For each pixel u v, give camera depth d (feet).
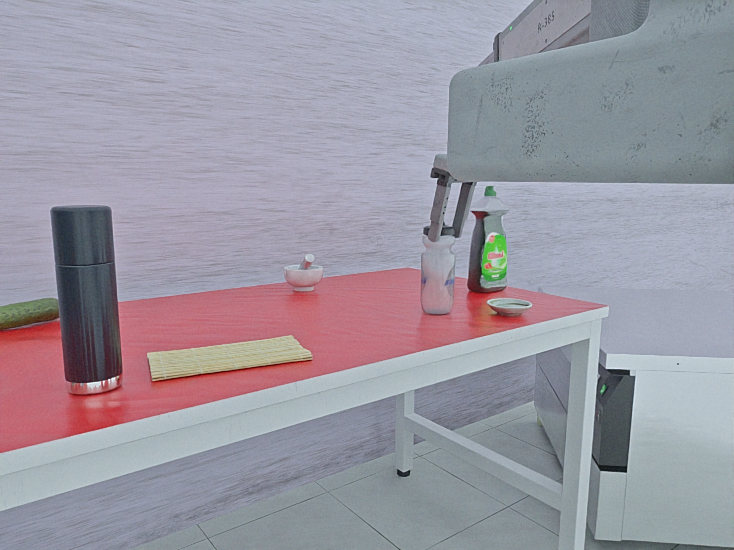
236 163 5.143
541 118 1.274
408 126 6.291
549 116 1.256
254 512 5.603
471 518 5.523
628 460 4.733
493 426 7.578
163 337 3.393
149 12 4.529
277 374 2.766
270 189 5.383
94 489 4.783
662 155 1.063
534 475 4.916
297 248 5.650
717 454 4.641
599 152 1.167
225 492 5.540
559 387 6.249
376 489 6.029
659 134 1.064
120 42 4.433
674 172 1.057
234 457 5.547
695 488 4.709
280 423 2.688
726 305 6.393
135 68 4.524
